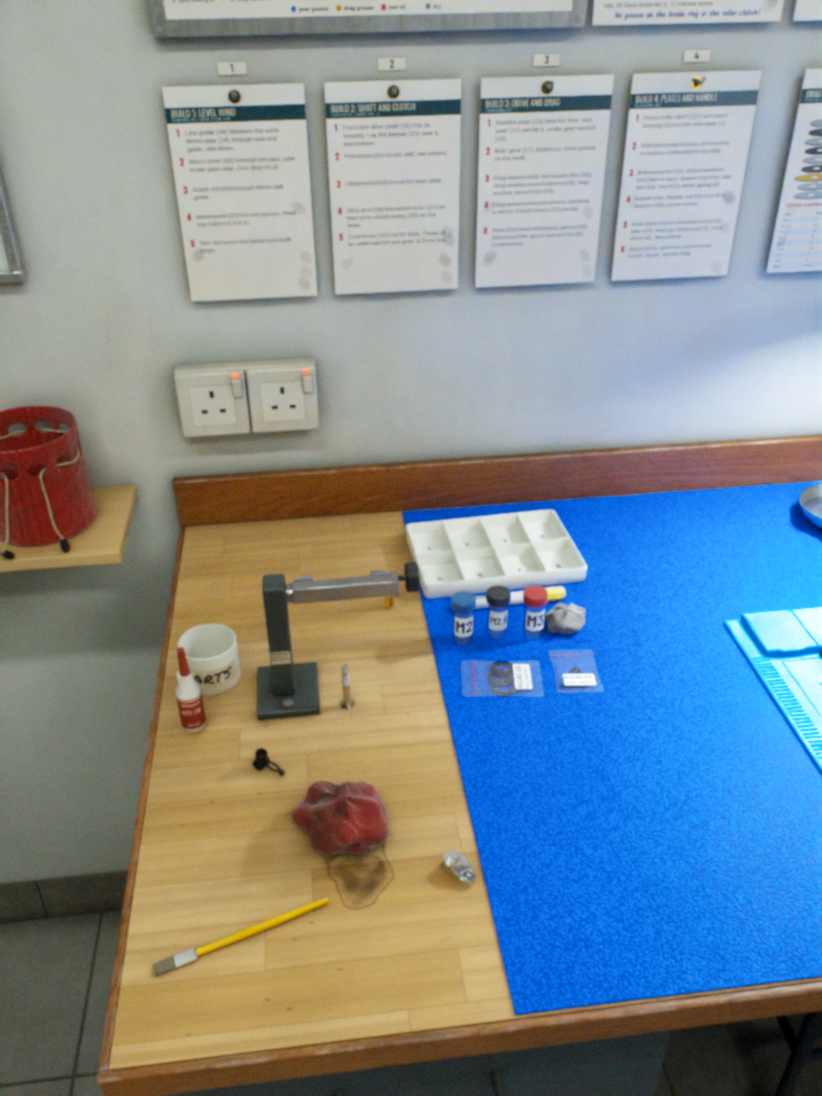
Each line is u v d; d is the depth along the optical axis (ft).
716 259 3.844
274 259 3.629
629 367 4.098
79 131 3.343
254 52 3.277
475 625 3.559
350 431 4.101
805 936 2.452
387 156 3.478
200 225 3.529
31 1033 4.963
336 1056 2.231
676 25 3.393
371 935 2.475
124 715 4.805
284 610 3.016
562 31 3.358
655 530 4.103
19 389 3.822
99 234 3.538
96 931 5.466
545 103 3.446
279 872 2.644
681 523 4.149
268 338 3.833
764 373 4.194
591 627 3.541
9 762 4.881
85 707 4.746
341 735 3.090
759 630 3.451
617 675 3.313
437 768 2.964
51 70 3.232
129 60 3.244
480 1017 2.286
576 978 2.361
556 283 3.817
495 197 3.604
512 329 3.939
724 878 2.603
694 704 3.185
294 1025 2.274
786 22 3.431
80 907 5.524
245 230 3.558
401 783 2.914
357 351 3.909
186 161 3.404
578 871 2.628
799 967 2.379
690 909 2.523
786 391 4.256
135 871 2.654
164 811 2.831
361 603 3.693
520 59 3.391
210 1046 2.233
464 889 2.590
